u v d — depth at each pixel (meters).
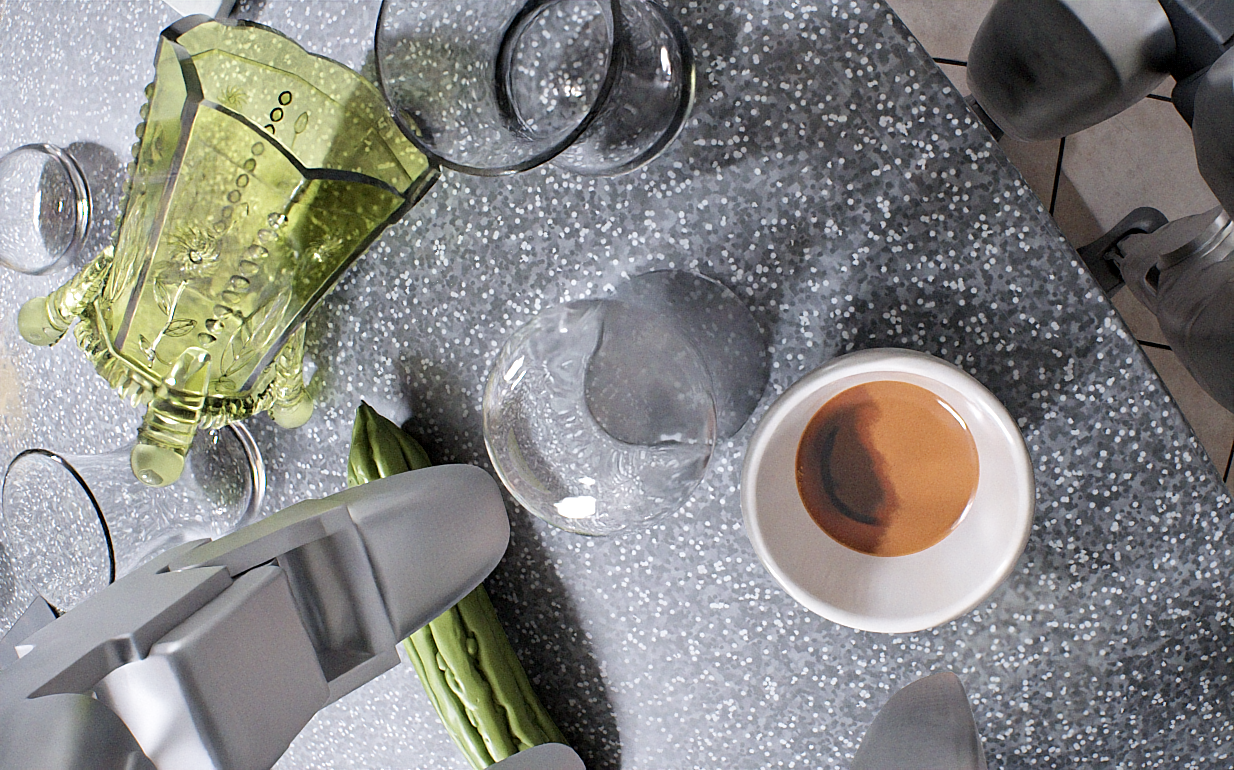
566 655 0.316
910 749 0.083
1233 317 0.456
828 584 0.232
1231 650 0.245
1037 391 0.249
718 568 0.291
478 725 0.290
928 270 0.252
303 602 0.129
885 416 0.236
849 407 0.239
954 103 0.239
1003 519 0.214
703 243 0.270
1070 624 0.260
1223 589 0.243
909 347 0.258
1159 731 0.257
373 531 0.124
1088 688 0.262
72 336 0.361
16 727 0.061
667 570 0.297
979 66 0.496
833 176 0.254
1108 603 0.255
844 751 0.292
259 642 0.099
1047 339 0.245
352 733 0.358
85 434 0.371
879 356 0.206
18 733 0.060
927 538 0.239
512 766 0.151
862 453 0.240
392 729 0.350
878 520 0.243
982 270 0.247
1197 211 0.958
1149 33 0.359
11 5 0.337
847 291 0.260
